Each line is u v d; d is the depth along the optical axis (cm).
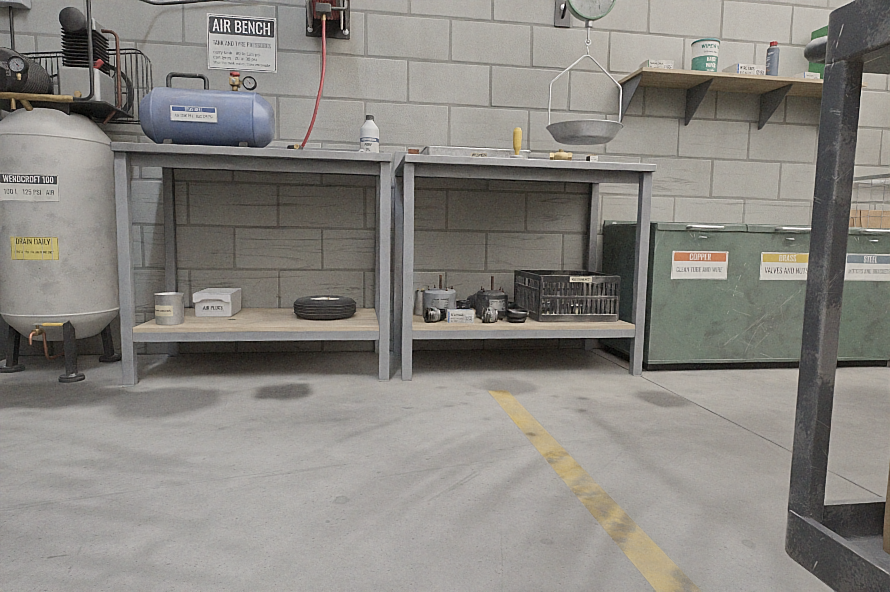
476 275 287.7
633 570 100.9
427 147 230.3
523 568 100.9
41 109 213.0
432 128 276.8
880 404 207.9
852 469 147.8
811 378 78.5
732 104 299.4
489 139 281.6
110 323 263.3
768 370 259.0
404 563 101.7
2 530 110.1
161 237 262.9
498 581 96.9
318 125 268.4
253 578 96.4
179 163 210.8
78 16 213.7
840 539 74.2
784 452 158.7
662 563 103.2
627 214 296.7
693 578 98.9
